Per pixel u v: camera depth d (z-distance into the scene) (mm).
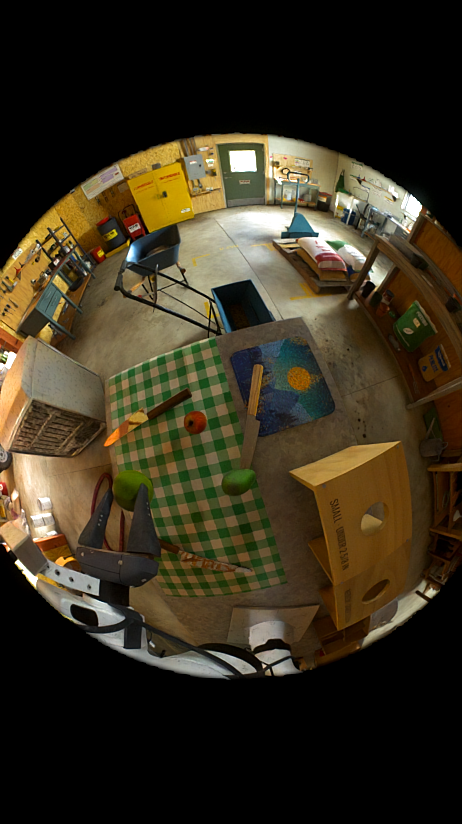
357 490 233
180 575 373
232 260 1845
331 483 241
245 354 523
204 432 478
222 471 450
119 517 1208
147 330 1644
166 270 1912
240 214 2380
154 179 1134
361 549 202
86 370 1311
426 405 1227
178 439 478
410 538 185
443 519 813
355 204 1529
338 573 194
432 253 473
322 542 352
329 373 493
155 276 764
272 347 523
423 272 601
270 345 525
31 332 1176
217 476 447
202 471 453
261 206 2541
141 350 1585
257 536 400
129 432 494
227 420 482
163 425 491
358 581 180
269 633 233
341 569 196
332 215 2424
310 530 392
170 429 487
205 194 2071
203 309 1643
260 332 542
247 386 499
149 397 516
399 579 153
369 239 2076
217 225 2242
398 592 135
